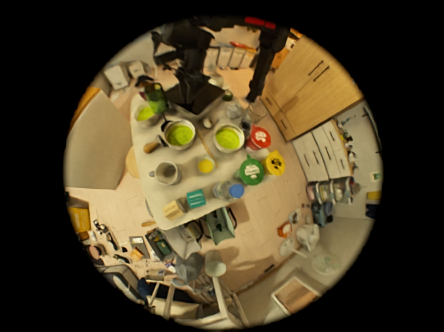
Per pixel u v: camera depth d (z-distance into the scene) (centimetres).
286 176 139.1
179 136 37.3
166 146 39.4
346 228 86.7
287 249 114.2
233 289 90.4
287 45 111.9
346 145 73.8
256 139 37.4
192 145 42.1
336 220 117.6
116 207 80.4
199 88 22.3
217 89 42.3
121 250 70.0
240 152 46.6
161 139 36.2
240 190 21.1
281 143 148.5
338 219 115.6
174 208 28.3
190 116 39.9
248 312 53.1
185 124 37.5
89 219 62.0
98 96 29.4
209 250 97.8
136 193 90.8
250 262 104.3
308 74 63.0
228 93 47.3
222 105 49.6
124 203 84.5
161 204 35.1
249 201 118.9
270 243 115.1
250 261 104.6
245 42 122.4
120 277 45.3
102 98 33.4
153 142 35.1
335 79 43.0
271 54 21.1
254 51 128.5
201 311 60.8
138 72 103.8
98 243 59.7
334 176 96.6
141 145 36.7
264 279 97.6
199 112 37.6
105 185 65.9
